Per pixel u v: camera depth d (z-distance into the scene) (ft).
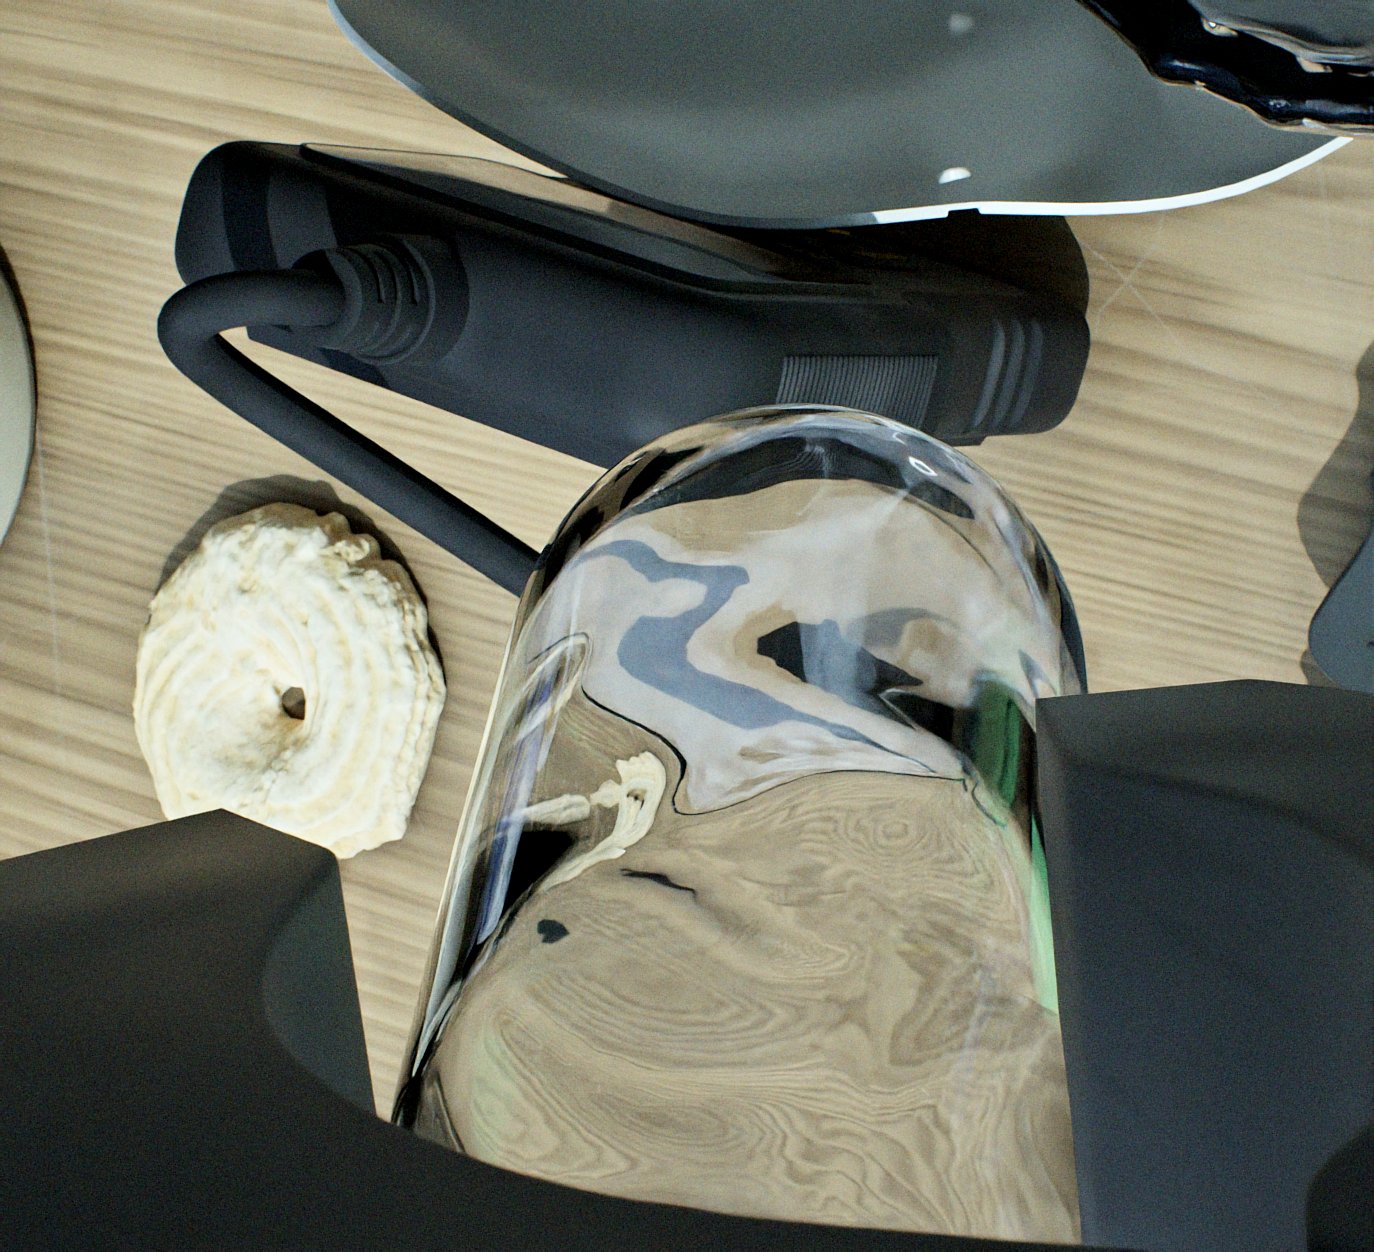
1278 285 1.542
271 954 0.424
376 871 1.807
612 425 1.222
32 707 1.910
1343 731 0.484
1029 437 1.607
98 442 1.872
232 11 1.806
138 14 1.836
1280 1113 0.446
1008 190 1.355
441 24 1.489
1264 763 0.460
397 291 1.213
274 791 1.785
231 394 1.230
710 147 1.450
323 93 1.783
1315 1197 0.317
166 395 1.847
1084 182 1.353
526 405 1.241
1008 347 1.463
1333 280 1.530
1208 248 1.557
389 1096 1.815
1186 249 1.562
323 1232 0.331
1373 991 0.404
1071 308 1.539
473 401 1.284
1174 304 1.567
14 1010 0.408
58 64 1.865
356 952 1.817
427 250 1.232
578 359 1.223
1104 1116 0.499
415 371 1.265
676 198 1.393
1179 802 0.455
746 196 1.407
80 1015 0.401
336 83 1.778
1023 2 1.482
